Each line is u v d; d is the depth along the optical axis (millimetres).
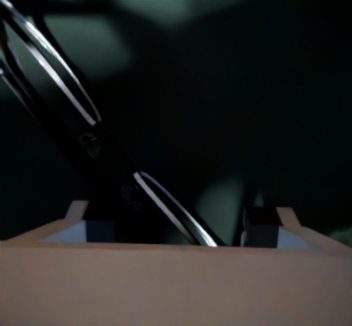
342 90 188
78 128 193
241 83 189
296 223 168
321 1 187
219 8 189
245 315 106
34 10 192
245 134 190
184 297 111
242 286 116
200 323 104
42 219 194
